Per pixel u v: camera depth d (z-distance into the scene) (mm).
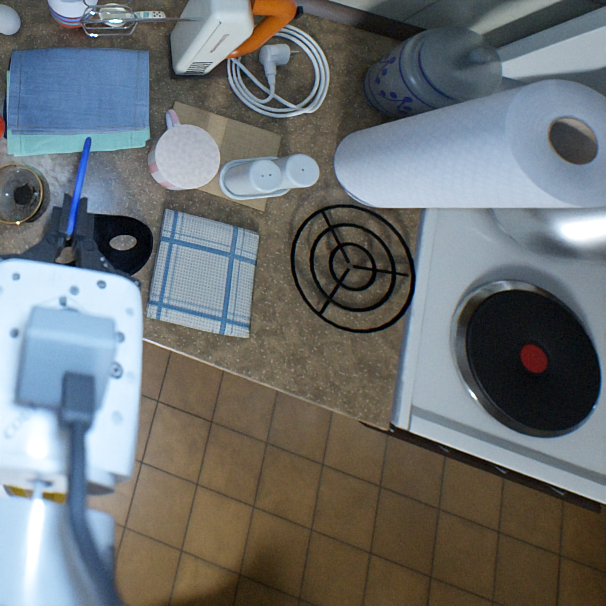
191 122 573
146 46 604
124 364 198
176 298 512
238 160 545
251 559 1183
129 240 541
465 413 496
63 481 167
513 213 510
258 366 506
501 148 342
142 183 558
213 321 505
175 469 1235
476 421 494
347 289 514
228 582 1171
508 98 351
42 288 222
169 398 1278
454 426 491
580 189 327
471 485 1224
